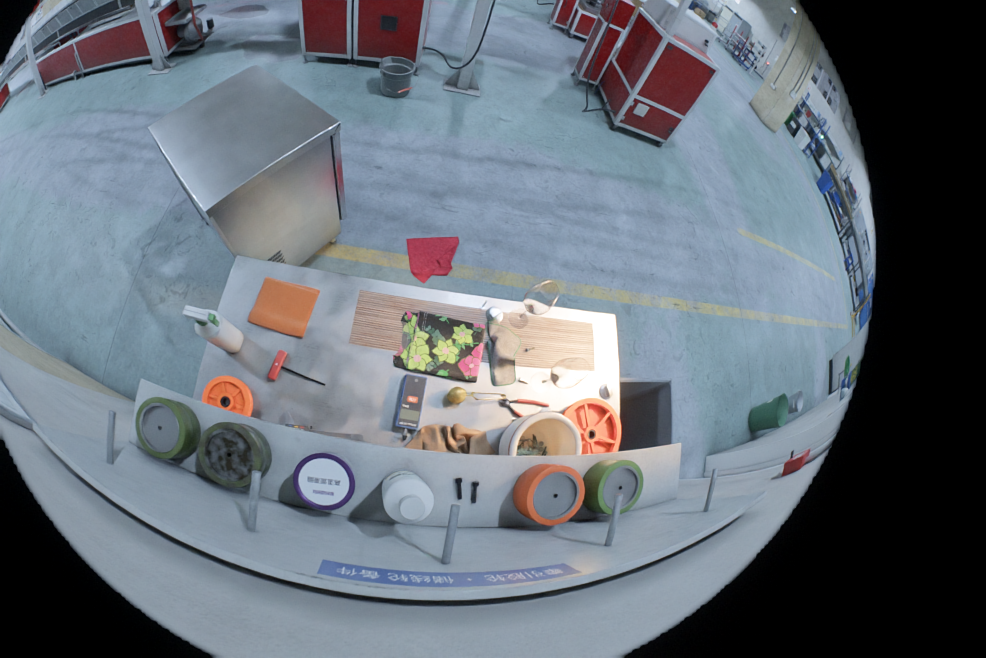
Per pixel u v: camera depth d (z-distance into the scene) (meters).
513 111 2.928
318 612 0.204
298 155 1.270
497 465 0.573
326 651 0.127
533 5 4.601
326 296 1.027
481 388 0.947
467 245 2.179
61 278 1.647
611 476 0.514
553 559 0.318
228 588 0.194
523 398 0.943
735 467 1.260
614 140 2.974
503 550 0.375
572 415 0.915
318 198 1.575
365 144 2.500
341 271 1.994
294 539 0.328
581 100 3.230
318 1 2.398
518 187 2.474
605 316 1.102
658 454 0.592
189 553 0.235
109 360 1.497
